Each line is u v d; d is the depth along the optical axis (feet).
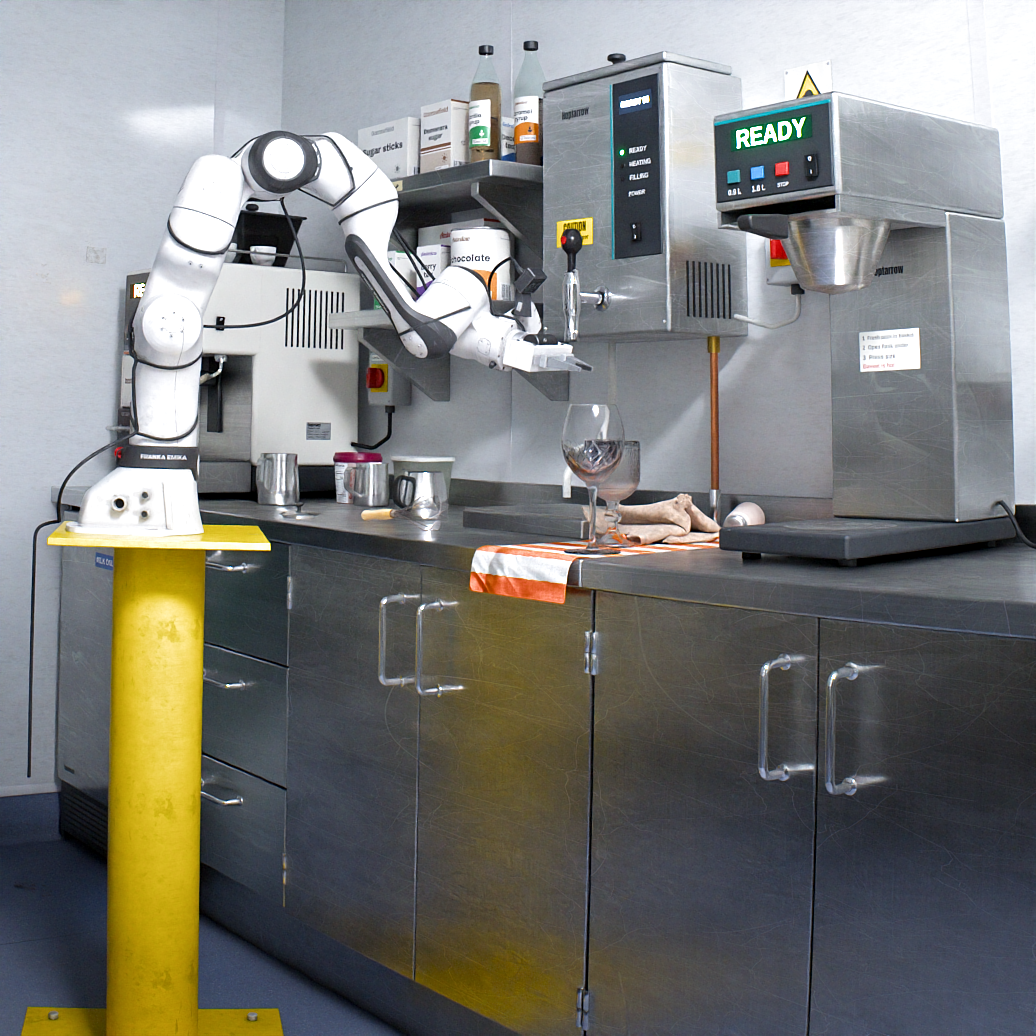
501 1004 6.626
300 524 8.553
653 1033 5.812
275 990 8.160
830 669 5.431
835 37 8.386
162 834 7.037
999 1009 4.529
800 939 5.295
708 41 9.238
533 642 6.863
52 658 11.447
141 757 7.112
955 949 4.730
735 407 8.638
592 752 6.445
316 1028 7.598
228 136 13.224
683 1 9.470
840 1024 5.056
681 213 8.442
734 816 5.687
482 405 10.619
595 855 6.294
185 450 7.545
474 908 6.905
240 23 13.489
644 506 7.519
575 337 8.496
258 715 8.804
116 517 7.392
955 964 4.715
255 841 8.645
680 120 8.562
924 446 6.685
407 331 7.995
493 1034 6.970
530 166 9.658
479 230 9.819
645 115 8.623
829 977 5.146
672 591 6.077
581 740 6.491
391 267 8.615
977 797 4.793
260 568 9.006
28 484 11.598
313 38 13.287
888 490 6.815
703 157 8.628
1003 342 6.895
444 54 11.589
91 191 12.357
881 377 6.954
